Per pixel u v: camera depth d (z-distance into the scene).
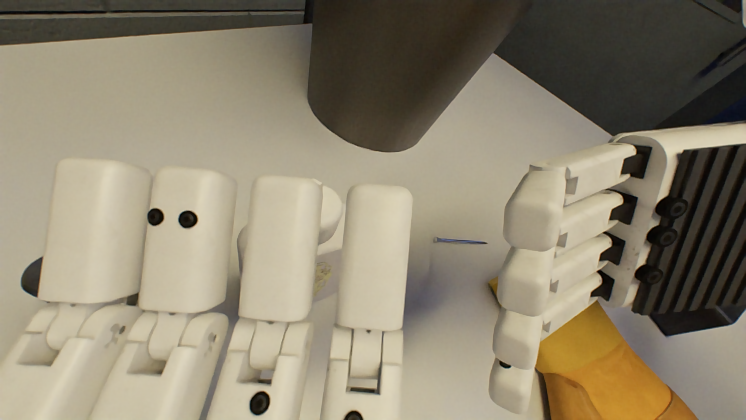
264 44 0.375
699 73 0.902
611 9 0.929
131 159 0.214
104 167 0.053
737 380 0.310
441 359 0.207
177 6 0.429
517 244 0.065
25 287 0.103
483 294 0.257
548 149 0.499
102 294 0.053
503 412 0.200
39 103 0.215
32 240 0.164
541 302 0.068
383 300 0.052
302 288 0.053
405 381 0.190
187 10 0.444
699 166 0.093
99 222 0.052
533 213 0.061
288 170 0.262
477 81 0.575
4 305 0.144
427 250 0.264
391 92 0.251
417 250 0.260
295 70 0.365
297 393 0.051
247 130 0.274
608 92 1.051
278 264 0.052
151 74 0.273
